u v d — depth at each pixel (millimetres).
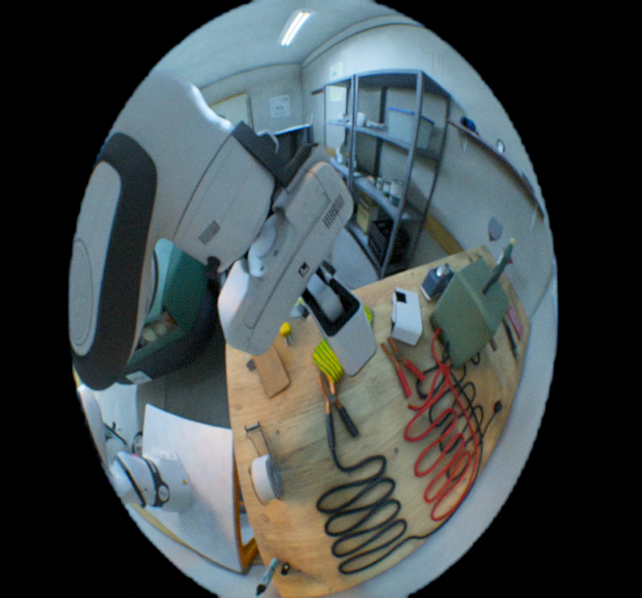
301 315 229
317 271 235
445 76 349
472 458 195
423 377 313
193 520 193
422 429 272
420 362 353
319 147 134
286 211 137
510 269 524
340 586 97
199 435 338
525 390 155
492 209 571
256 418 309
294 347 394
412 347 376
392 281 494
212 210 77
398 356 350
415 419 274
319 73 1939
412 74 464
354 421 302
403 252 1604
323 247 183
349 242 2093
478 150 492
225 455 321
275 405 324
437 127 752
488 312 216
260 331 181
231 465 309
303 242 164
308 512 210
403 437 272
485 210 638
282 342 401
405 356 366
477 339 244
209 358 1320
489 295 239
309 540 176
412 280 495
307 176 136
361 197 1808
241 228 94
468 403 266
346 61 1225
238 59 1341
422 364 350
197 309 927
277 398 332
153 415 337
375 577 99
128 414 861
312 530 189
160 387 1122
